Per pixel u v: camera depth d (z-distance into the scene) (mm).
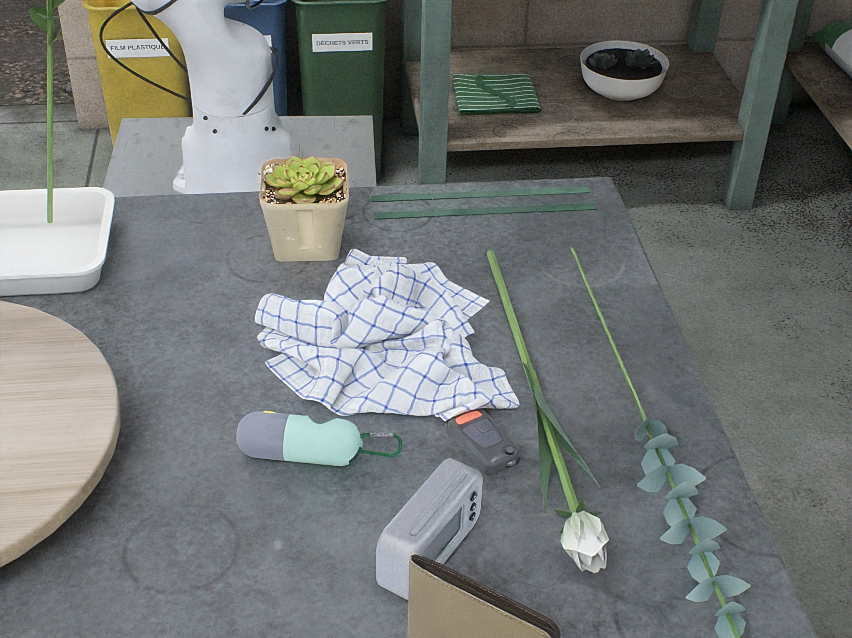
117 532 957
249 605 904
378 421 1066
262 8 2731
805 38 3333
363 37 2803
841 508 2220
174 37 2754
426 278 1174
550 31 3231
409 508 900
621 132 2864
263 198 1223
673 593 922
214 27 1499
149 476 1006
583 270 1254
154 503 982
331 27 2779
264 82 1584
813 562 2116
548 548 955
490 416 1074
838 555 2130
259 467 1018
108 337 1149
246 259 1255
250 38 1556
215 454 1028
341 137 1830
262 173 1251
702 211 3004
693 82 3078
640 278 1245
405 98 3200
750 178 2956
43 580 918
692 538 966
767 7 2701
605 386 1110
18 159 3123
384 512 981
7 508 905
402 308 1106
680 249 2870
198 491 994
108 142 3202
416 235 1297
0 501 911
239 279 1227
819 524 2187
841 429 2388
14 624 885
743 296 2728
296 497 991
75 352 1050
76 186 3027
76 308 1183
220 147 1613
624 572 937
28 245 1260
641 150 3235
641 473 1023
